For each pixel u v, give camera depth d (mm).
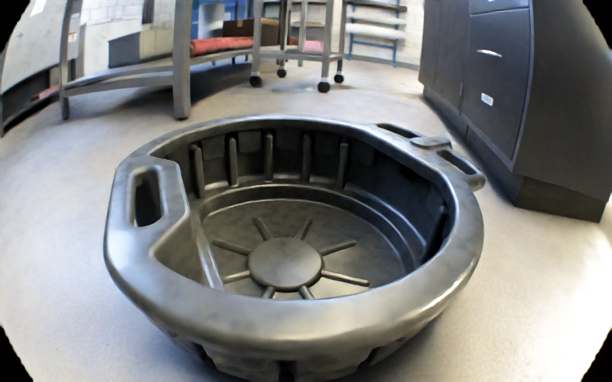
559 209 561
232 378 250
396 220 476
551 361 206
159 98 1401
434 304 171
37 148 795
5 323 130
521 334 277
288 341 146
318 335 150
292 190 564
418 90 2091
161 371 237
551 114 460
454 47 1034
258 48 1513
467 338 294
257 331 149
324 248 445
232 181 532
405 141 448
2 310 150
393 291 181
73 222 436
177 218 235
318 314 163
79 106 1458
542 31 369
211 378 245
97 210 484
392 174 486
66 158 702
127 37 1211
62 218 439
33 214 424
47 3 953
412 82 2539
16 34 659
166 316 150
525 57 454
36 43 1141
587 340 188
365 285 385
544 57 401
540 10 340
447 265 203
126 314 295
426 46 1622
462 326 314
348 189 555
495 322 309
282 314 161
